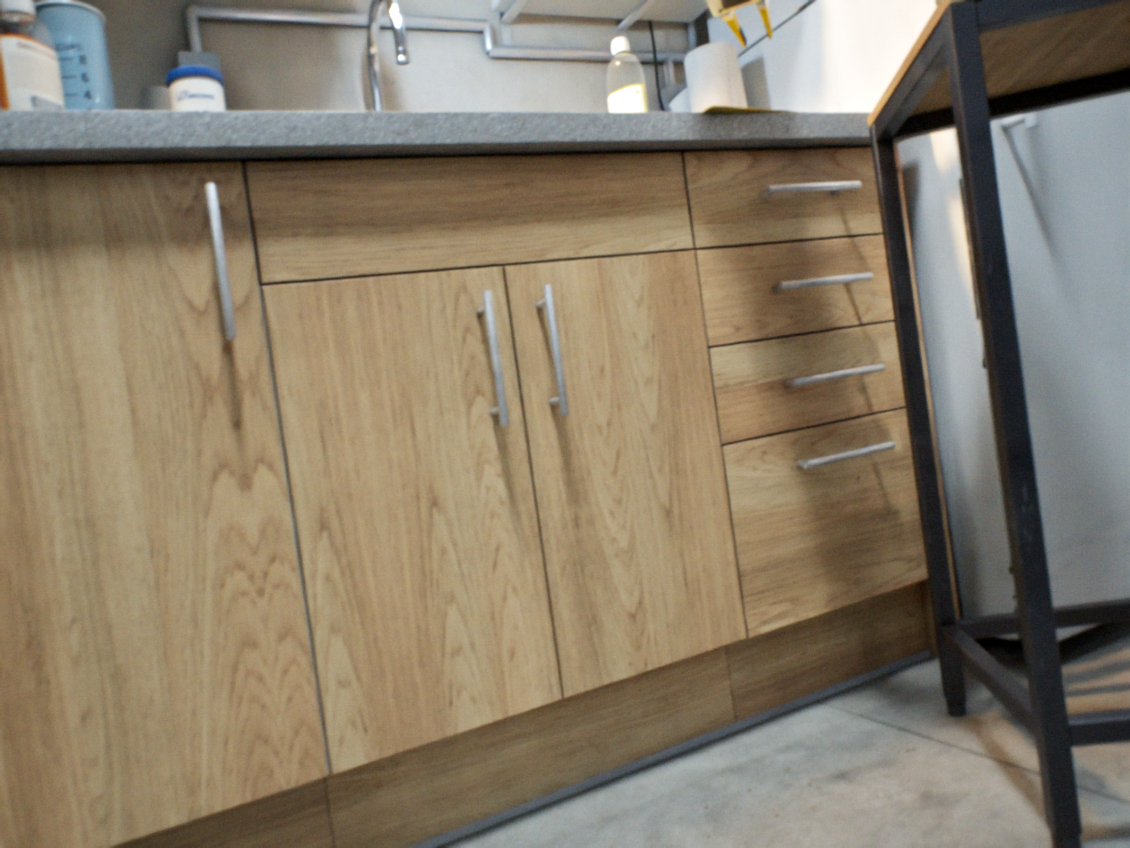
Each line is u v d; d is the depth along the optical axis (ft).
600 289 4.269
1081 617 4.329
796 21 5.955
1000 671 3.679
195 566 3.414
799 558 4.725
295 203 3.652
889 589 4.999
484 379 3.981
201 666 3.405
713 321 4.555
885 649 5.247
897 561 5.037
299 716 3.555
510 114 3.960
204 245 3.487
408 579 3.781
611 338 4.283
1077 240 5.068
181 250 3.449
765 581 4.618
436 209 3.921
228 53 5.416
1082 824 3.284
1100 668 4.746
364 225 3.775
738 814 3.812
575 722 4.328
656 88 6.794
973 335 5.016
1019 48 3.653
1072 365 4.993
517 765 4.183
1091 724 3.076
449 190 3.953
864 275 4.841
